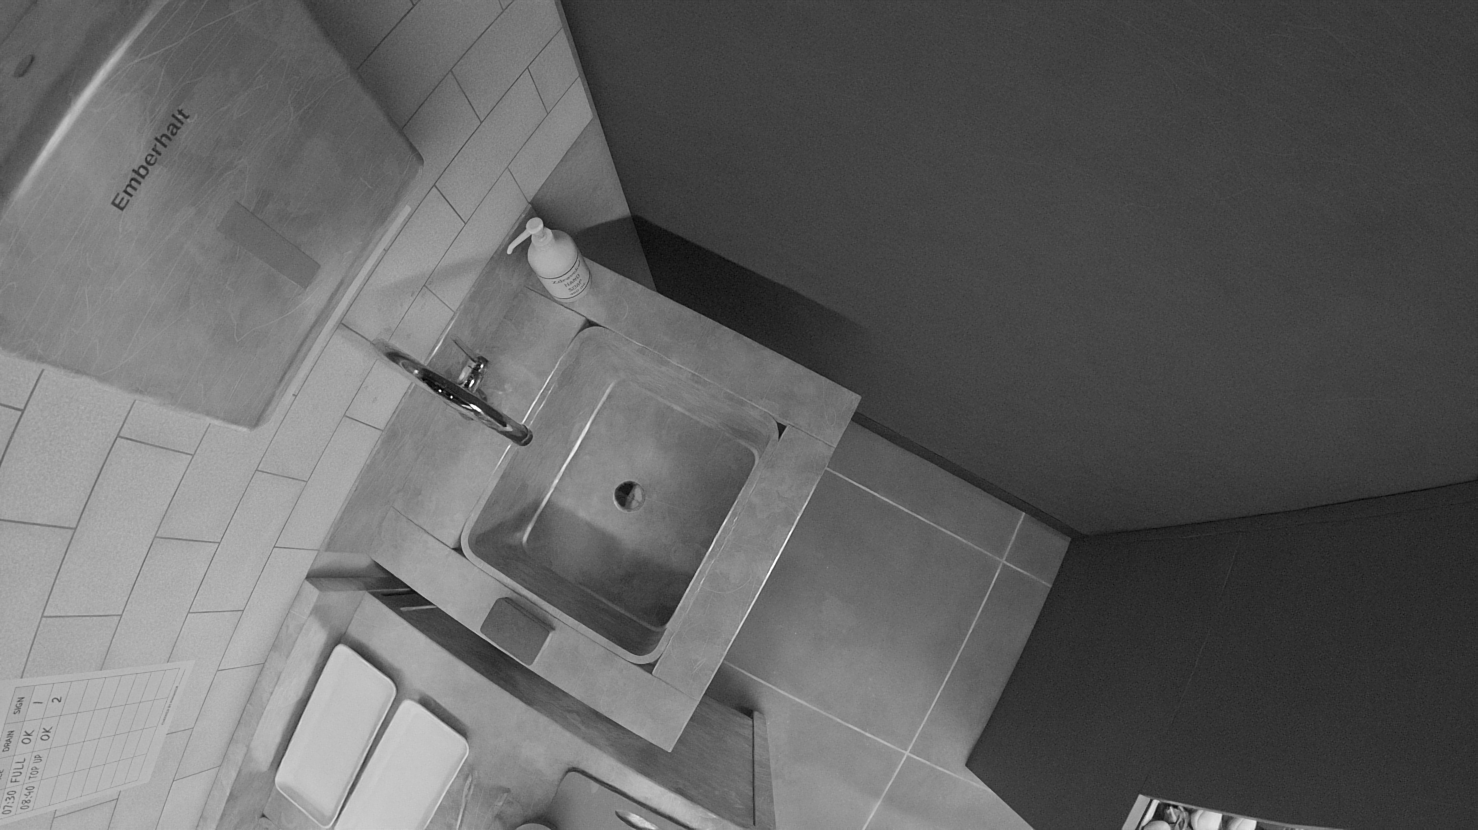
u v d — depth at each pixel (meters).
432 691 0.870
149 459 0.475
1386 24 0.274
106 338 0.294
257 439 0.610
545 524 1.139
